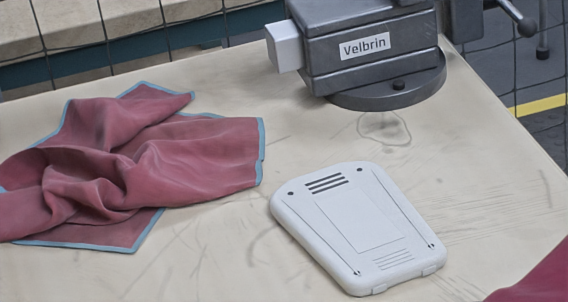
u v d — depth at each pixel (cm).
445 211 100.2
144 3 170.7
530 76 291.8
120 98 118.8
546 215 98.3
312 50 110.1
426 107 112.1
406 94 111.8
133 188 102.4
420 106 112.3
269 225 101.3
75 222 103.7
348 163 104.4
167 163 106.6
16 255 102.0
